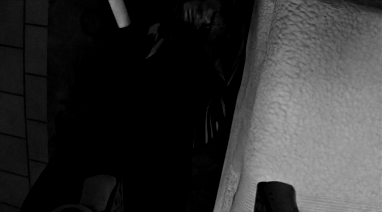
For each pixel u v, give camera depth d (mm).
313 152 248
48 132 544
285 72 233
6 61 1724
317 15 215
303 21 218
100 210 142
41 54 1693
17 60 1716
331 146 245
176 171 382
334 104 233
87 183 155
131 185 353
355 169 250
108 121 425
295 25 222
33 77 1742
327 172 253
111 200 148
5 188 2025
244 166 276
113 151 390
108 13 469
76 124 439
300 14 218
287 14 223
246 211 279
